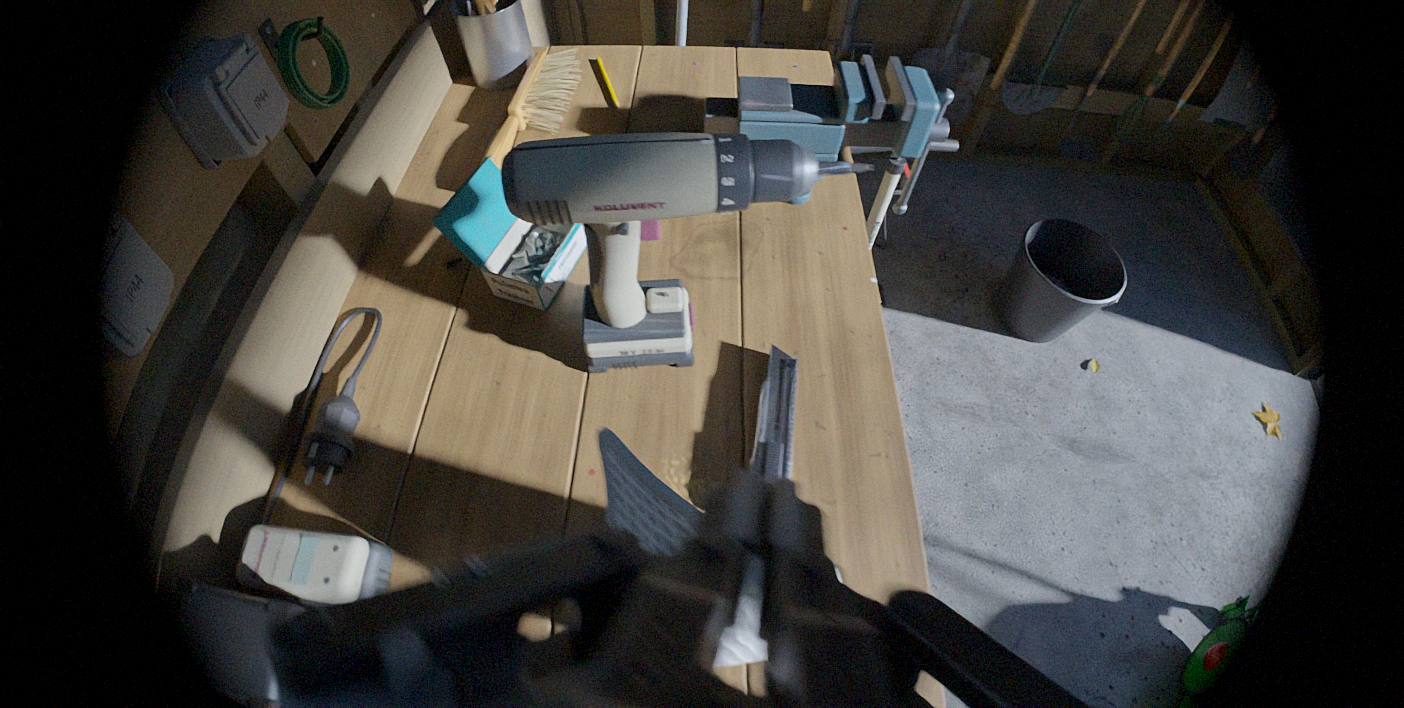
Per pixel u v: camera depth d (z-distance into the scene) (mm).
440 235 622
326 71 518
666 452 484
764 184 358
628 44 1742
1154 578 1212
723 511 123
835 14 1575
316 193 521
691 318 513
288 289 479
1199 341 1609
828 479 473
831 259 611
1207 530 1272
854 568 432
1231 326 1646
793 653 67
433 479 465
